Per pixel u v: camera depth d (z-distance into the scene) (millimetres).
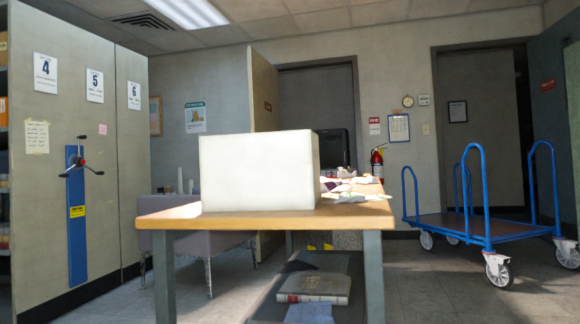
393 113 3710
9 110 1883
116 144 2695
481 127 4985
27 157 1957
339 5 3264
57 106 2171
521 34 3446
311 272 1989
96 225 2432
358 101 3802
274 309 1605
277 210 1075
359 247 2943
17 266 1864
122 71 2786
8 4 1907
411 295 2196
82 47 2391
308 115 5596
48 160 2088
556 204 2562
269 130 3559
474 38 3549
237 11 3280
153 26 3458
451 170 5067
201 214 1065
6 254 1871
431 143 3626
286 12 3364
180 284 2610
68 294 2168
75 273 2208
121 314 2110
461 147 5042
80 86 2359
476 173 4986
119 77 2748
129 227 2767
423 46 3668
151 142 4425
